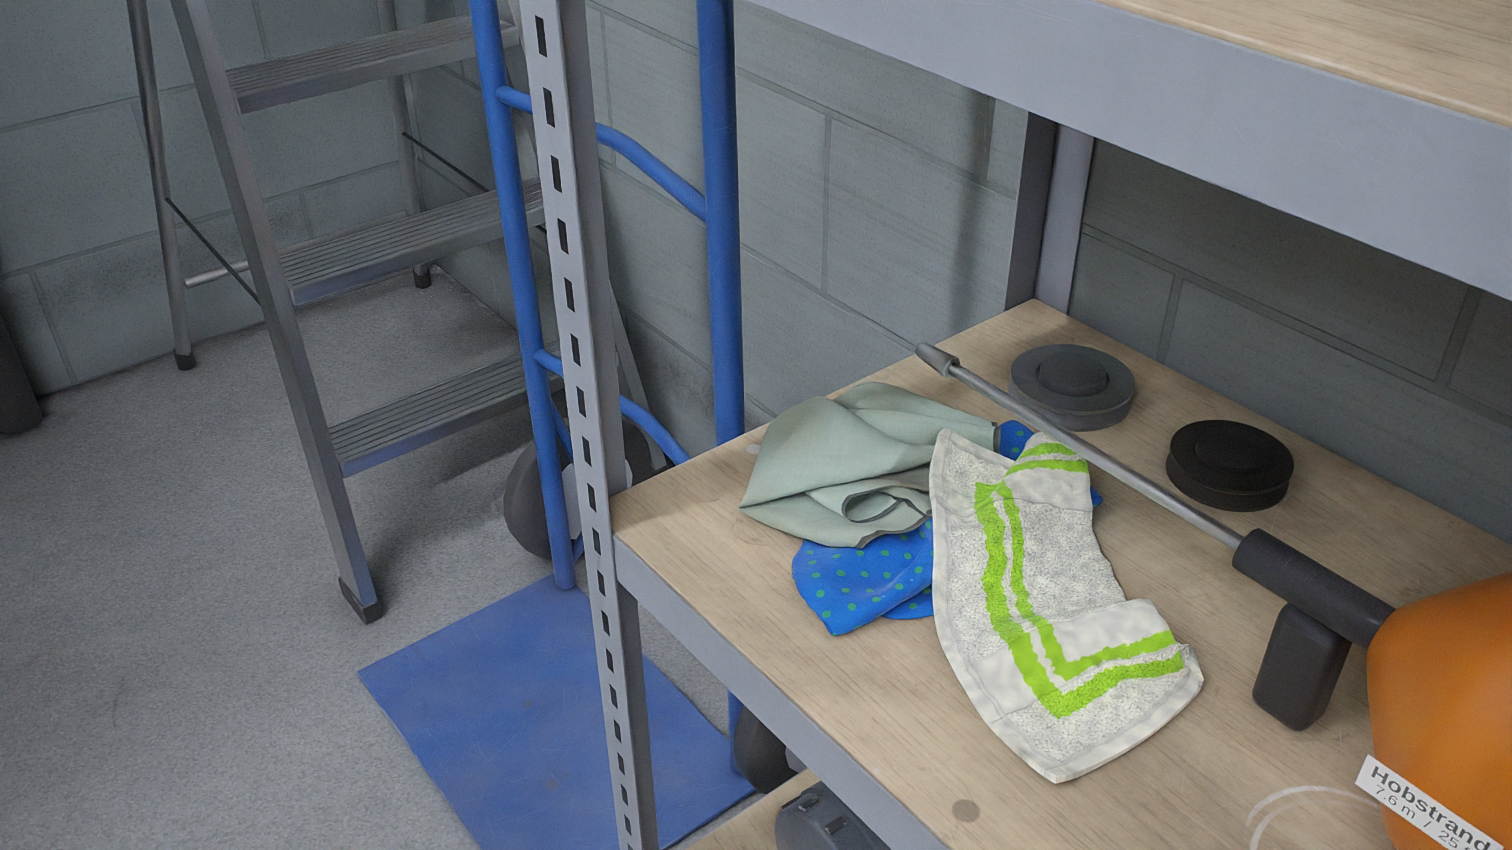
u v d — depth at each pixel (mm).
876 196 1192
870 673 725
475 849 1245
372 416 1506
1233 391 945
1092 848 629
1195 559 799
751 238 1388
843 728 693
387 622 1502
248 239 1361
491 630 1479
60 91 1725
